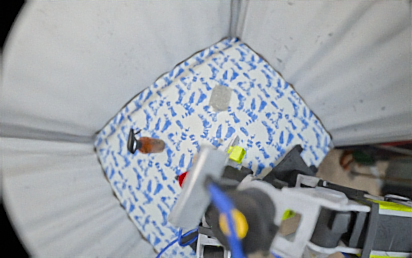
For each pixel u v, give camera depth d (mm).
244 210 79
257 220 70
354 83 281
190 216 88
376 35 142
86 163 402
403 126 172
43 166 195
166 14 333
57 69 184
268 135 529
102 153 496
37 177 157
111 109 495
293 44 407
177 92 573
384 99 210
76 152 372
